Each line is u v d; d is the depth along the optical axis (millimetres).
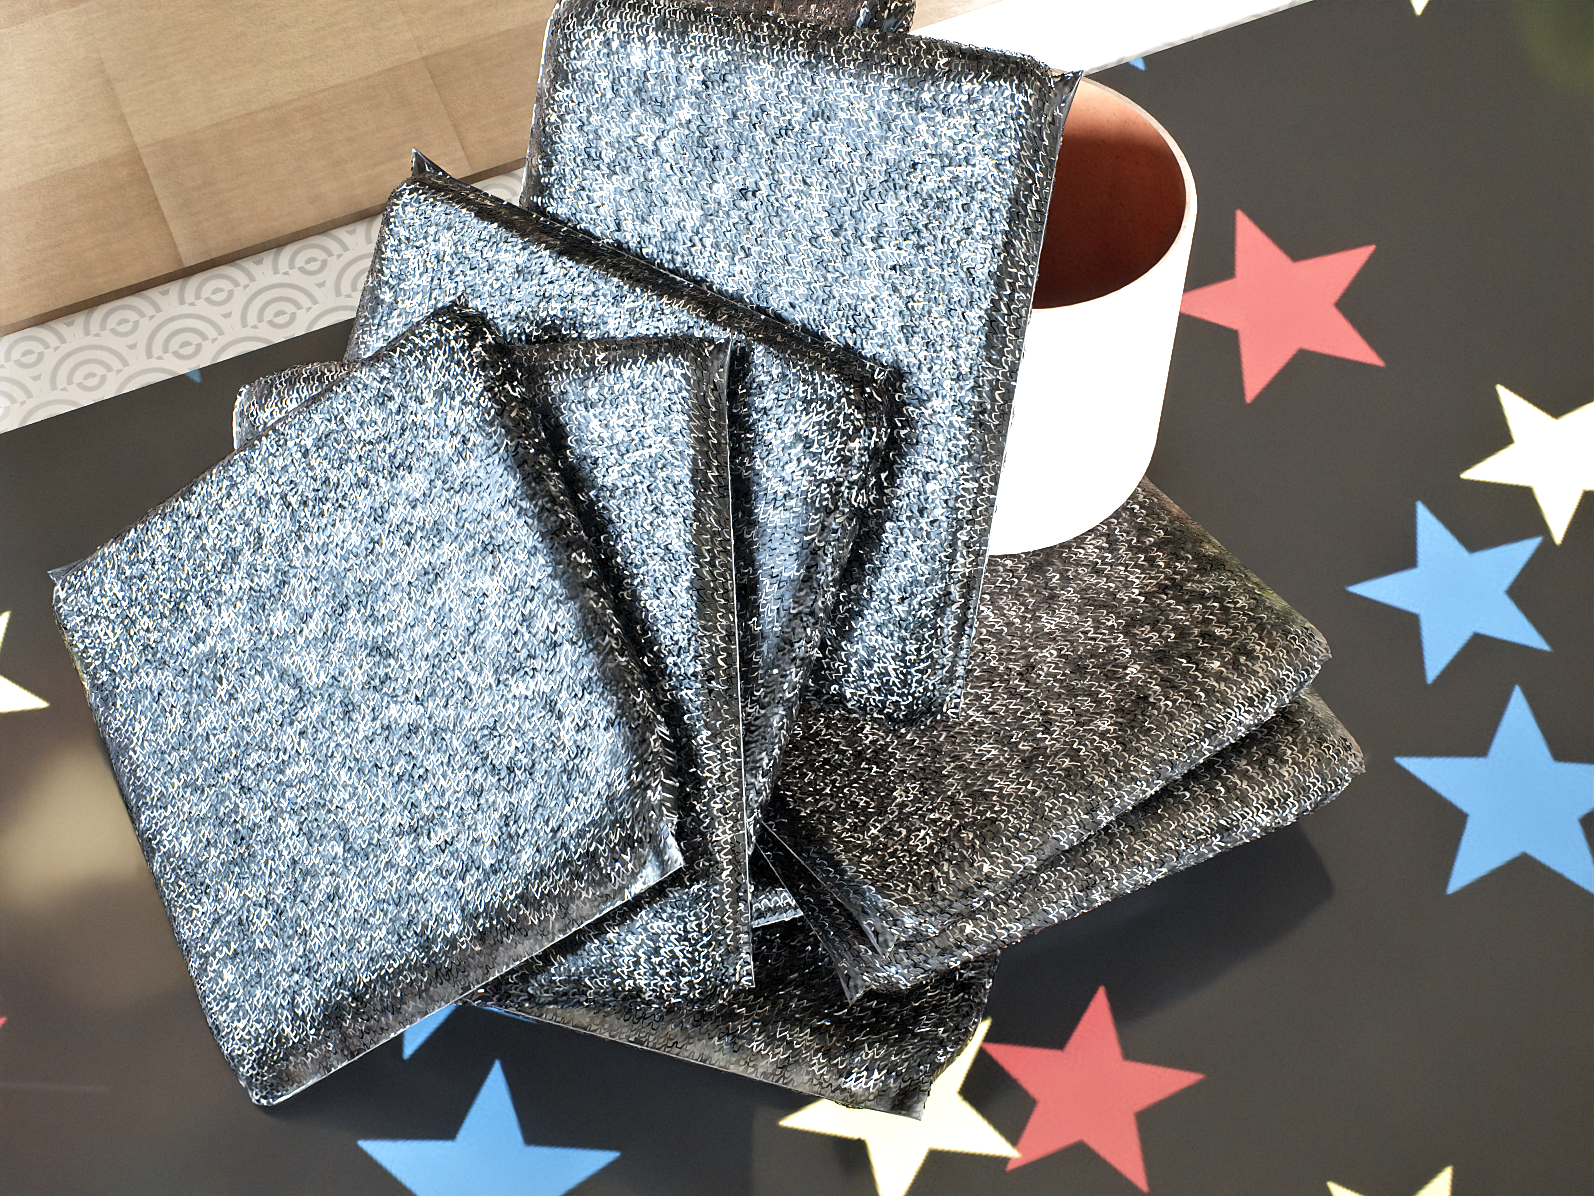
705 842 815
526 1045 883
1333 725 886
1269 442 959
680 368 816
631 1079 879
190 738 876
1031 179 799
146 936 896
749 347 820
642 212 850
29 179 994
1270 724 879
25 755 919
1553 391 966
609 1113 875
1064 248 912
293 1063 864
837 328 822
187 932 879
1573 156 1000
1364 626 934
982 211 802
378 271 877
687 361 815
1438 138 1003
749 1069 872
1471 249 986
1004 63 803
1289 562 943
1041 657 871
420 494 839
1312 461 956
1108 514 888
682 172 844
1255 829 867
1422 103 1008
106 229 987
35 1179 868
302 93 1007
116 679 888
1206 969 891
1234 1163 868
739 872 818
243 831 868
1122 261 901
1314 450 958
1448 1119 873
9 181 994
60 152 998
